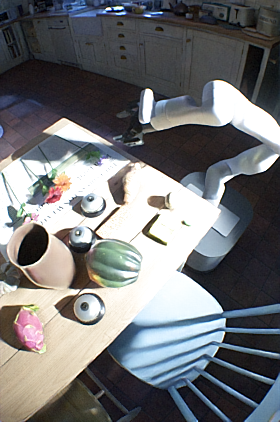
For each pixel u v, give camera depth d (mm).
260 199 1545
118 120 2174
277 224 1420
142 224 652
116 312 521
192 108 456
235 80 1646
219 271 1287
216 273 1282
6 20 2982
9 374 434
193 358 673
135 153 1885
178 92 2180
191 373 644
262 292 1183
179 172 1735
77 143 869
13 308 533
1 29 3109
